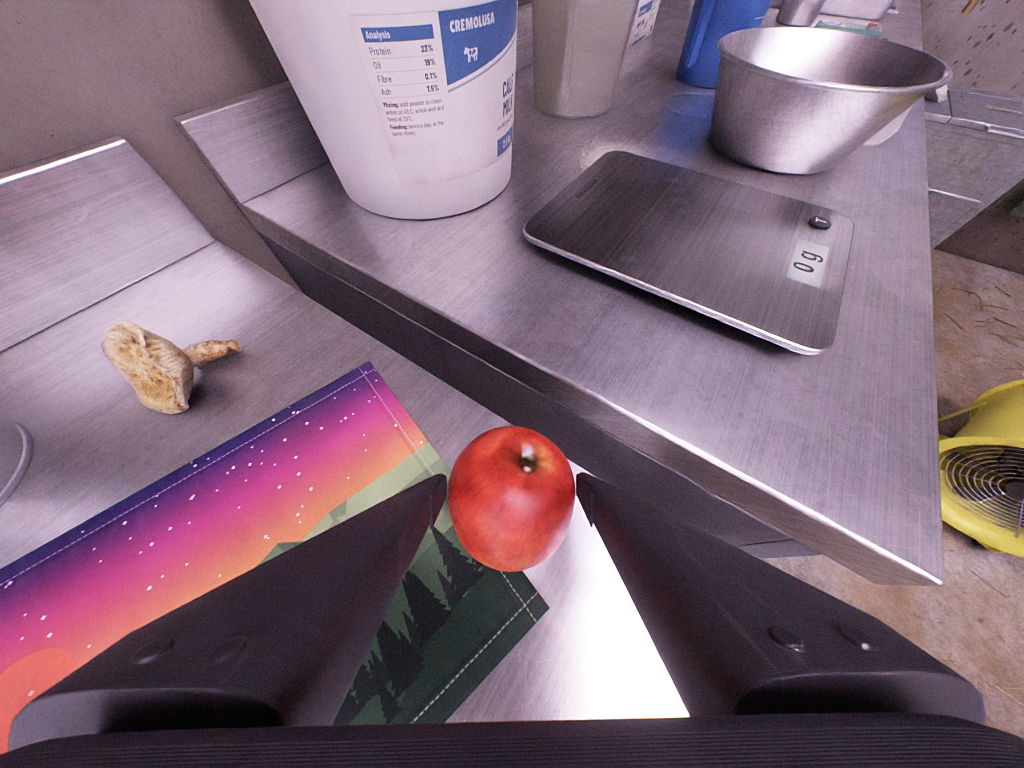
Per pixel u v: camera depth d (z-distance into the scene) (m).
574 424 0.252
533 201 0.331
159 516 0.184
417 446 0.208
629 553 0.090
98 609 0.161
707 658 0.055
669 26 0.724
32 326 0.254
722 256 0.256
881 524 0.167
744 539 0.230
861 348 0.229
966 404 1.226
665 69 0.561
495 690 0.146
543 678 0.149
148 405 0.218
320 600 0.064
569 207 0.293
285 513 0.185
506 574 0.170
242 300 0.280
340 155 0.275
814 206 0.295
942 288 1.574
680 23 0.739
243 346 0.253
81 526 0.181
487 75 0.243
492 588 0.166
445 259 0.280
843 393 0.209
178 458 0.204
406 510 0.110
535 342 0.231
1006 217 1.533
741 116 0.340
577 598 0.165
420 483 0.140
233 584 0.068
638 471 0.248
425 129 0.246
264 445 0.207
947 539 0.975
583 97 0.488
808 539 0.186
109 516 0.184
